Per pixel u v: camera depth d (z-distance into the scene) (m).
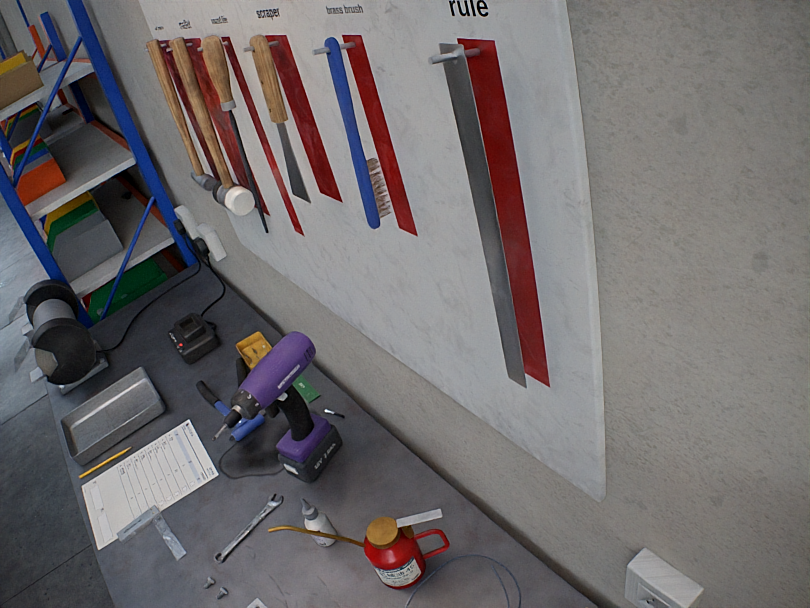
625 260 0.429
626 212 0.403
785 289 0.324
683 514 0.534
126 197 2.365
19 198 1.563
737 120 0.294
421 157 0.555
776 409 0.375
